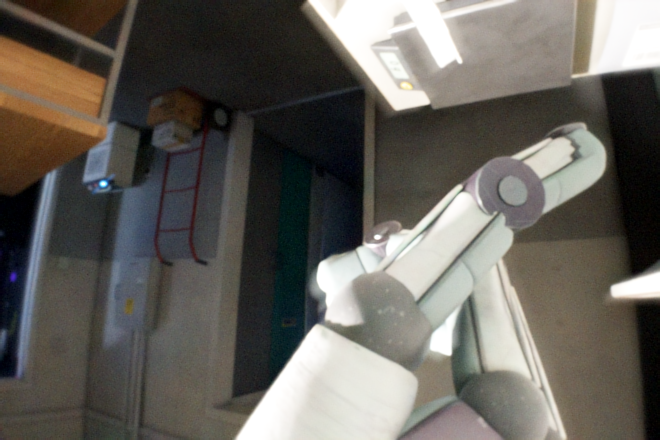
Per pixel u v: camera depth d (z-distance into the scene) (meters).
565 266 1.786
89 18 1.239
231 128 2.878
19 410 2.416
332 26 0.711
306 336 3.575
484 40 0.673
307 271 3.703
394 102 0.982
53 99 0.926
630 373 1.572
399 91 0.931
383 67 0.809
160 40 2.100
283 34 2.081
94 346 2.996
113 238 3.191
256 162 3.187
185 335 2.614
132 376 2.705
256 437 0.064
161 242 2.924
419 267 0.080
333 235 4.261
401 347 0.071
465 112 2.171
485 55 0.715
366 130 2.392
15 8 0.833
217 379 2.444
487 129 2.096
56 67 0.938
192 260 2.745
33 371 2.573
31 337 2.594
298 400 0.065
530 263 1.853
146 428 2.560
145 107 2.854
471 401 0.069
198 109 2.741
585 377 1.641
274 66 2.371
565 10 0.591
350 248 4.611
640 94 1.758
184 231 2.846
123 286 2.829
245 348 2.856
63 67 0.953
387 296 0.074
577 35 0.715
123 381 2.769
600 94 1.896
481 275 0.082
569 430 1.613
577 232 1.799
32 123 0.888
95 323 3.051
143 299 2.705
